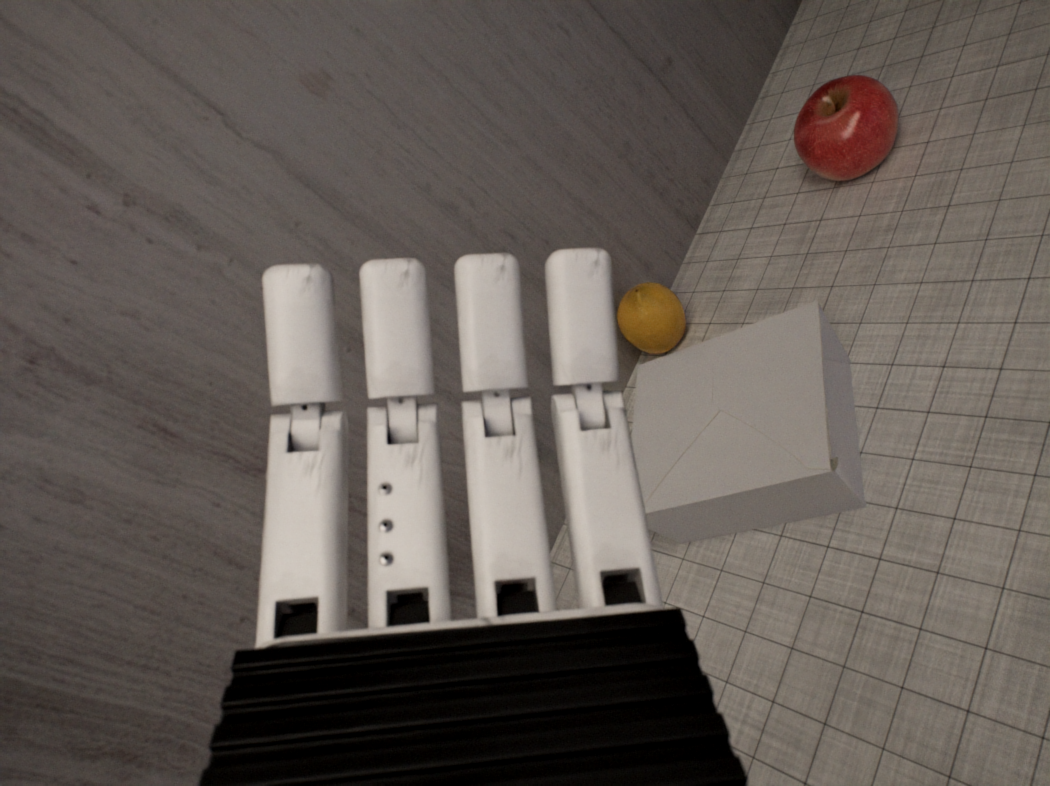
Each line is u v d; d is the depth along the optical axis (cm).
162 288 50.0
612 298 17.0
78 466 47.7
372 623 14.4
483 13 63.7
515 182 66.8
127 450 49.4
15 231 45.0
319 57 55.5
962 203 61.4
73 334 47.1
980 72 67.1
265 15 53.0
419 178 61.1
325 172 56.3
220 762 10.9
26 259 45.4
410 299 16.5
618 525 15.5
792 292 68.5
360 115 57.7
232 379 53.1
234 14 51.7
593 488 15.8
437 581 14.8
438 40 61.3
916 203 64.4
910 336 58.4
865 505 53.5
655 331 70.9
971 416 52.2
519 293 16.9
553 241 69.8
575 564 15.6
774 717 50.7
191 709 52.9
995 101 64.4
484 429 17.2
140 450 49.9
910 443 54.1
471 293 16.6
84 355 47.6
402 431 16.6
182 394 51.2
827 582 53.0
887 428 55.8
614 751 10.9
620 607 13.7
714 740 11.1
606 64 72.4
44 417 46.5
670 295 71.6
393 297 16.4
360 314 58.7
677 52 78.2
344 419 16.9
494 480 15.8
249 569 54.7
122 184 48.2
